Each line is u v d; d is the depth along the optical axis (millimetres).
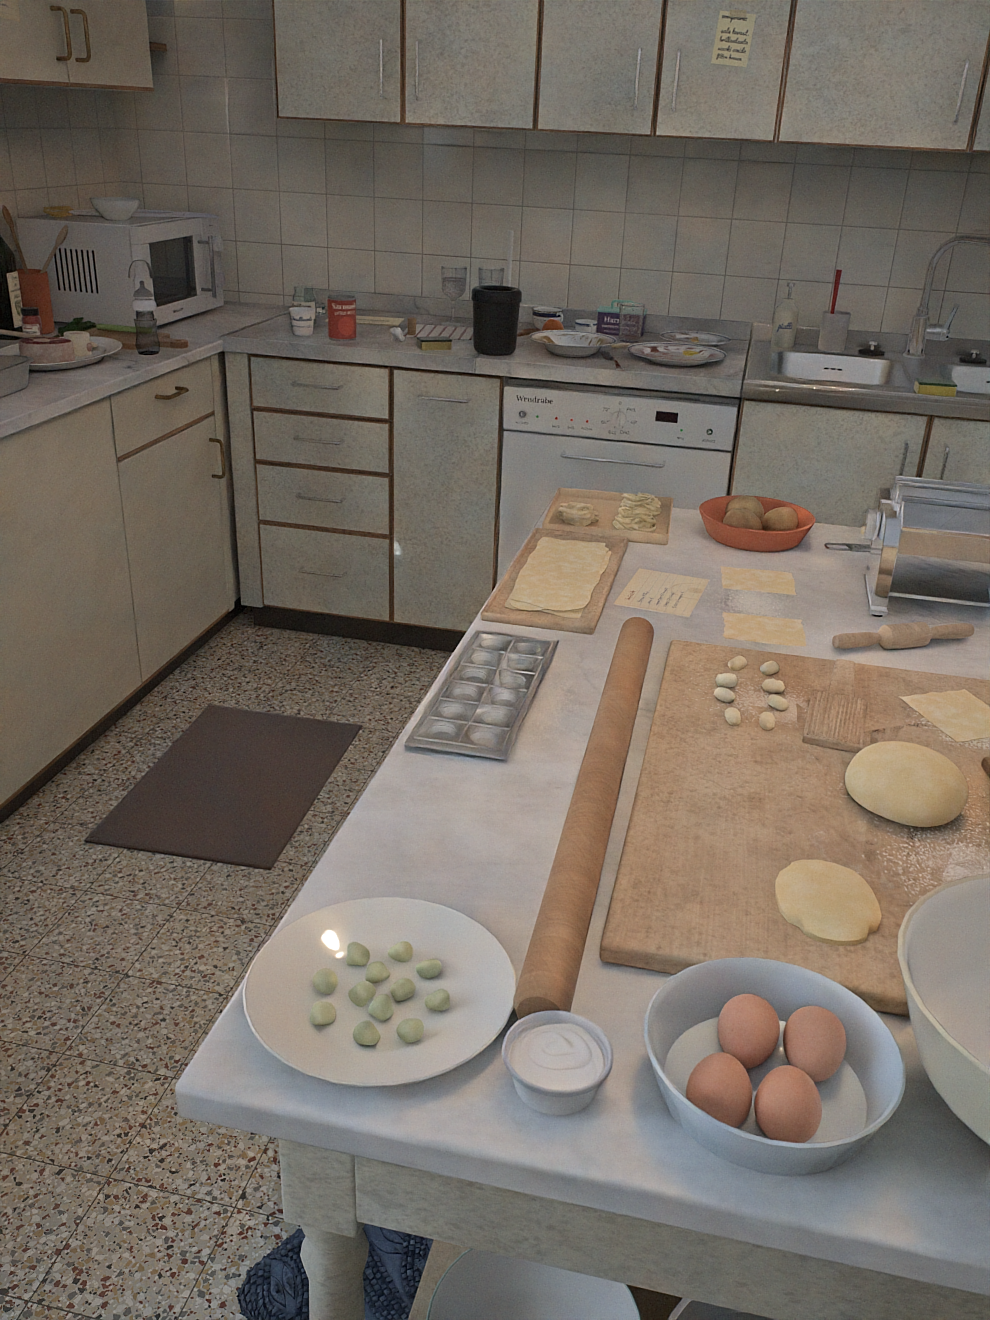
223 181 3435
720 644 1447
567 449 2936
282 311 3444
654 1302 1278
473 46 2821
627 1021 835
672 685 1291
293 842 2455
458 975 862
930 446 2732
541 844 1033
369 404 3002
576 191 3226
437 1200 825
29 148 3066
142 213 3211
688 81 2749
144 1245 1578
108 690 2699
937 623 1539
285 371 3015
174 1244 1582
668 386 2788
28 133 3053
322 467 3107
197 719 2913
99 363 2667
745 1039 774
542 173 3226
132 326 2932
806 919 904
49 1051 1890
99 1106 1792
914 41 2613
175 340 2880
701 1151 732
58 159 3194
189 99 3355
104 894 2268
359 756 2791
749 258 3199
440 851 1017
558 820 1070
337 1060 774
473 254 3362
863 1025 792
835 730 1190
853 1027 799
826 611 1561
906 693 1298
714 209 3166
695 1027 825
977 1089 666
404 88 2896
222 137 3381
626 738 1151
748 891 950
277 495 3174
